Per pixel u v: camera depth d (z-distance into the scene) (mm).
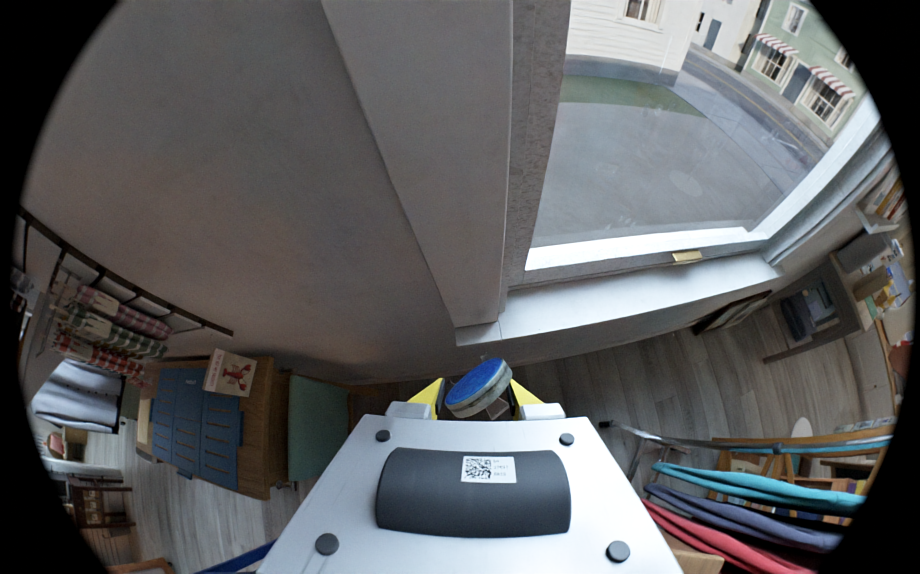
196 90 78
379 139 139
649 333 1145
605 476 60
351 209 210
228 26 57
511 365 1200
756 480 218
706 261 508
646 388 1117
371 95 112
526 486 50
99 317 150
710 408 987
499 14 79
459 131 142
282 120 122
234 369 471
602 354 1237
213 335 395
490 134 146
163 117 79
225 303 322
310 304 370
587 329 782
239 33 63
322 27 79
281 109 115
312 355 670
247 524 899
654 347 1207
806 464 351
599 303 496
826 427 599
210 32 54
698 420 976
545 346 937
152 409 486
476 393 131
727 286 468
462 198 198
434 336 609
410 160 158
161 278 223
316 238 236
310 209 200
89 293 134
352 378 1145
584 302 501
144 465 996
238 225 192
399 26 80
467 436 85
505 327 497
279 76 96
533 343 847
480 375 152
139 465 986
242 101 100
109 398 596
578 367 1224
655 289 494
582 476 61
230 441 446
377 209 216
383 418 95
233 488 387
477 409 131
